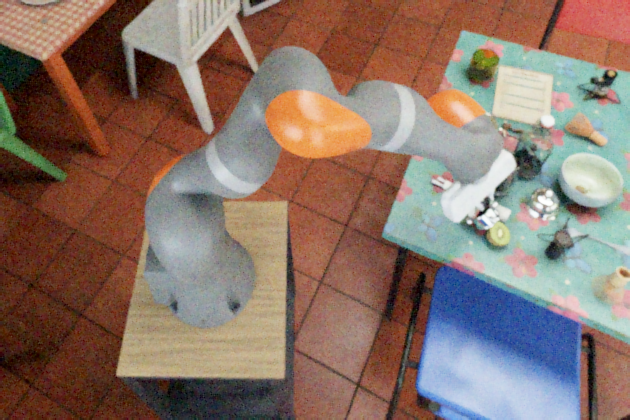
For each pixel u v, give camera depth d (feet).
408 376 6.377
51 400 6.510
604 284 4.486
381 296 6.935
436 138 3.553
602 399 6.167
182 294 4.534
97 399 6.473
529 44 9.357
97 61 9.843
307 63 3.262
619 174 4.758
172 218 3.800
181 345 4.660
